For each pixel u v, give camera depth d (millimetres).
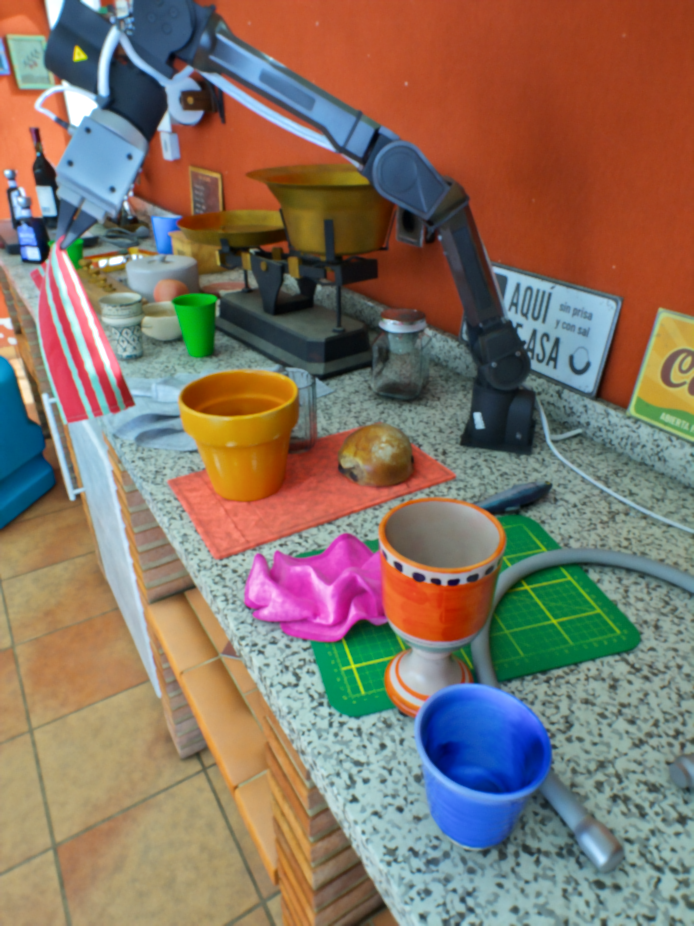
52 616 1922
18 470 2390
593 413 917
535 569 662
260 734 998
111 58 649
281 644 589
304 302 1263
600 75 798
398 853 429
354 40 1192
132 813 1399
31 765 1500
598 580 665
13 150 3352
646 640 592
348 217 972
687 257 764
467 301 815
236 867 1301
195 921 1220
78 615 1924
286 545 717
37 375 2227
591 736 505
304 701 534
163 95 674
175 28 630
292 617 599
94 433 1355
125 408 727
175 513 773
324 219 974
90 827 1376
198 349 1214
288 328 1168
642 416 855
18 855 1327
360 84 1211
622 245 832
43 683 1706
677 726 513
